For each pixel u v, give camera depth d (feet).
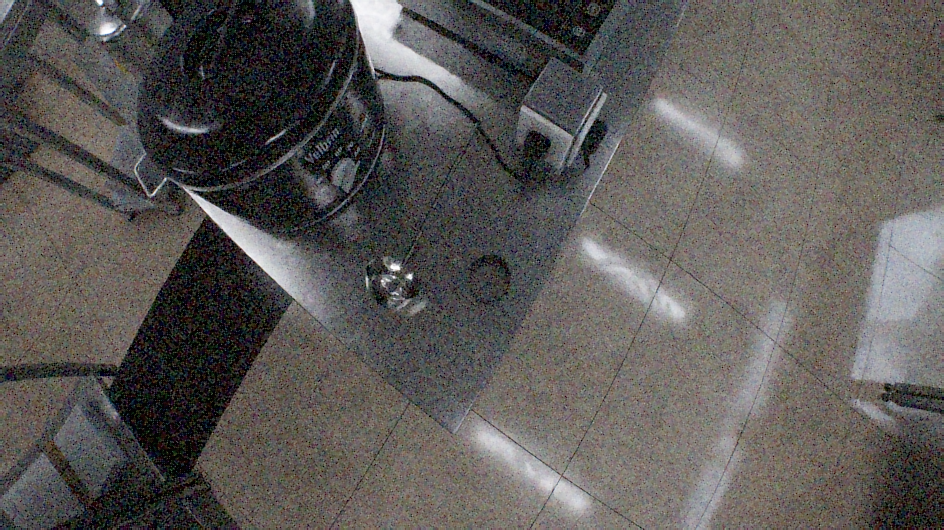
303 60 1.268
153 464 3.496
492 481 4.074
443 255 1.866
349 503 4.021
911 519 3.664
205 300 4.645
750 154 5.042
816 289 4.503
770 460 3.962
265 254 1.885
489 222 1.904
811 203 4.835
